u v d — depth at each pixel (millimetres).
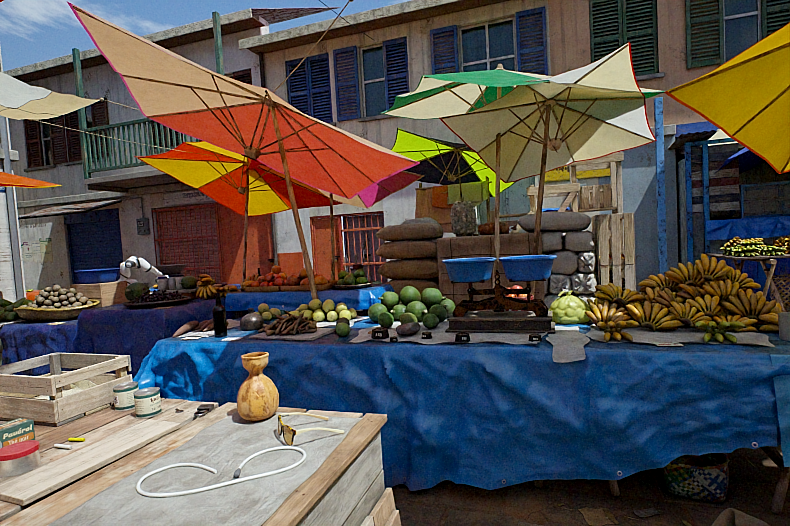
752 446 1868
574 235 4282
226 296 3862
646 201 6728
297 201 6980
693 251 6209
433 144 6137
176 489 1025
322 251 8511
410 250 4760
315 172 4390
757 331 2222
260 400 1370
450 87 4303
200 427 1379
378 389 2364
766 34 6164
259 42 8049
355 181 4018
